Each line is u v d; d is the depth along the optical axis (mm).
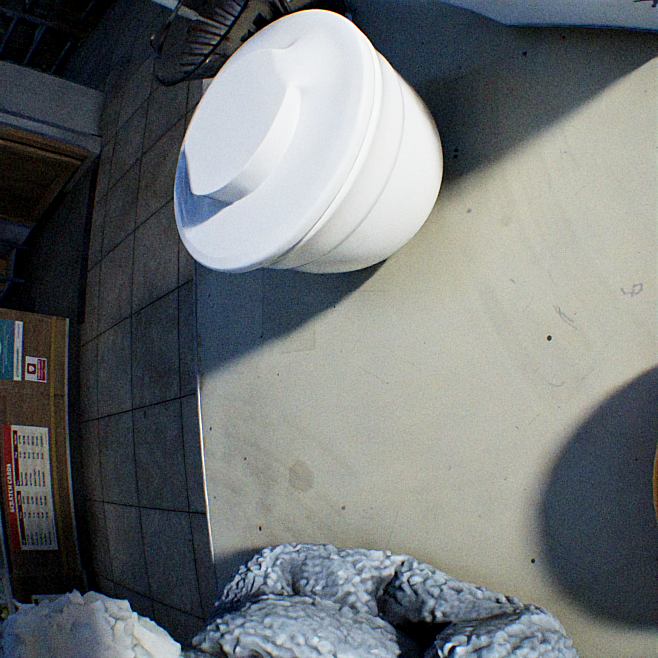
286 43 194
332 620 173
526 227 212
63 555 2082
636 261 177
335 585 207
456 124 243
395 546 233
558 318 198
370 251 214
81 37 4130
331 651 161
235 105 193
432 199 218
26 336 2268
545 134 209
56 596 1969
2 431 2044
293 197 175
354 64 167
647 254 174
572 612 169
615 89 186
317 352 285
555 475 188
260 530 298
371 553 220
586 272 192
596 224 190
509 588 191
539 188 210
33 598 1871
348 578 209
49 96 2671
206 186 196
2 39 3982
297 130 178
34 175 2770
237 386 329
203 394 354
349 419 264
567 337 194
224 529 322
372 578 211
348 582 207
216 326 354
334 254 207
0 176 2676
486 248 225
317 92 174
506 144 223
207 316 363
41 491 2112
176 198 234
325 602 191
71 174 2846
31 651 90
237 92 194
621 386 176
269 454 301
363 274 271
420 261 248
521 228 214
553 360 197
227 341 343
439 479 224
